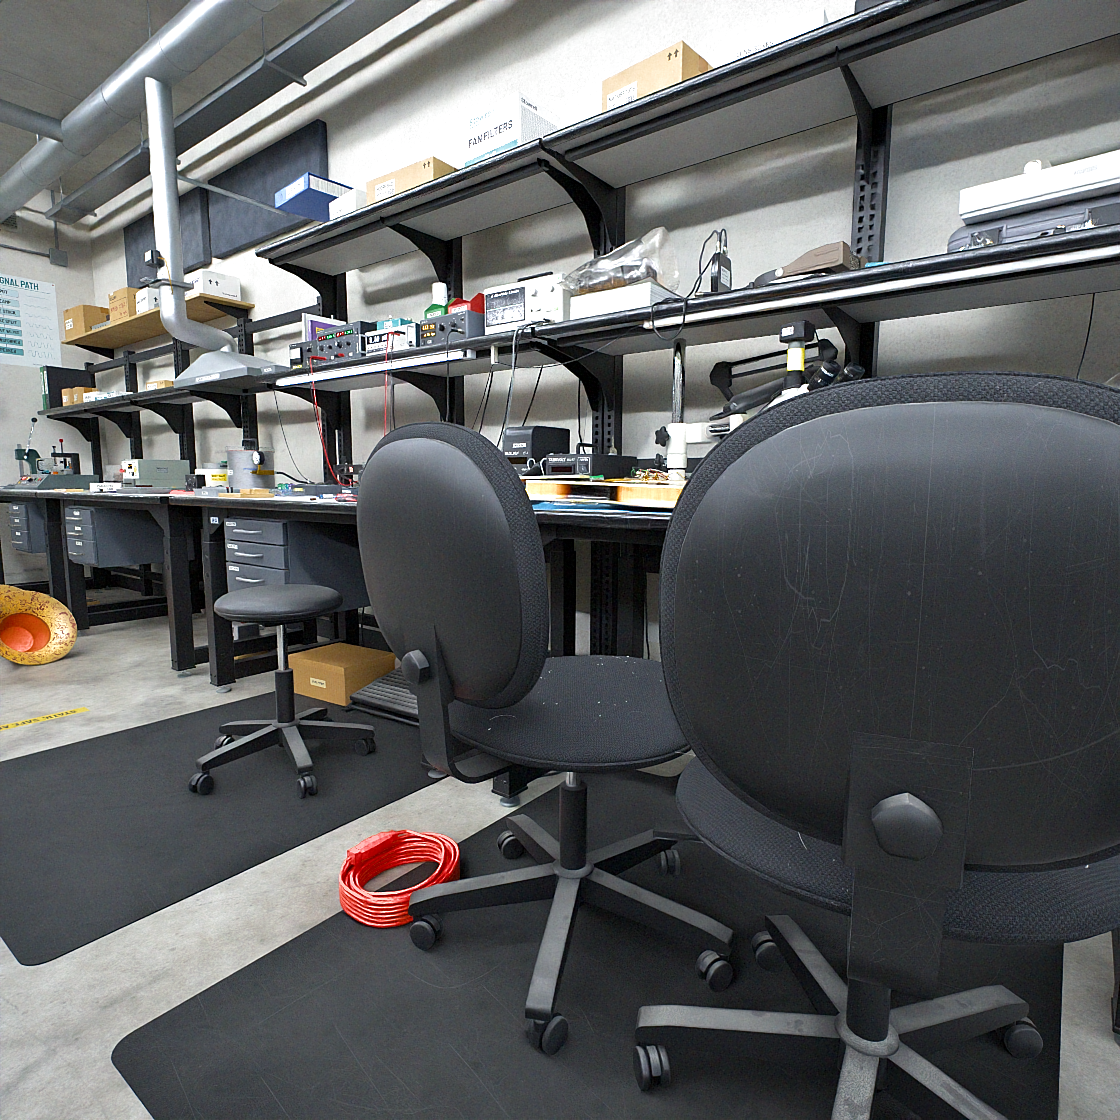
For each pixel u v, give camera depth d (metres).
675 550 0.601
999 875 0.644
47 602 3.237
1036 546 0.463
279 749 2.117
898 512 0.493
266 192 3.483
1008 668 0.486
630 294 1.810
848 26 1.384
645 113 1.709
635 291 1.801
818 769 0.566
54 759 2.034
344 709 2.457
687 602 0.592
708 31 2.061
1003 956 1.203
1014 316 1.667
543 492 1.502
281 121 3.438
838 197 1.884
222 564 2.634
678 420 1.875
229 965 1.177
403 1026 1.043
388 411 3.147
